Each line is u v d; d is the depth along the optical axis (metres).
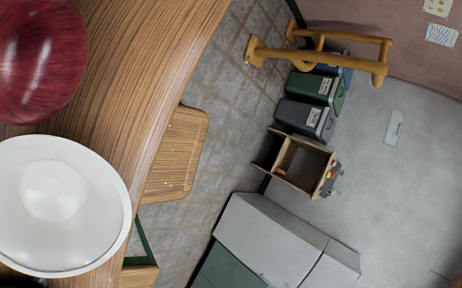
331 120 1.706
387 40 1.069
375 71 0.837
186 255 1.888
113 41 0.119
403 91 1.531
